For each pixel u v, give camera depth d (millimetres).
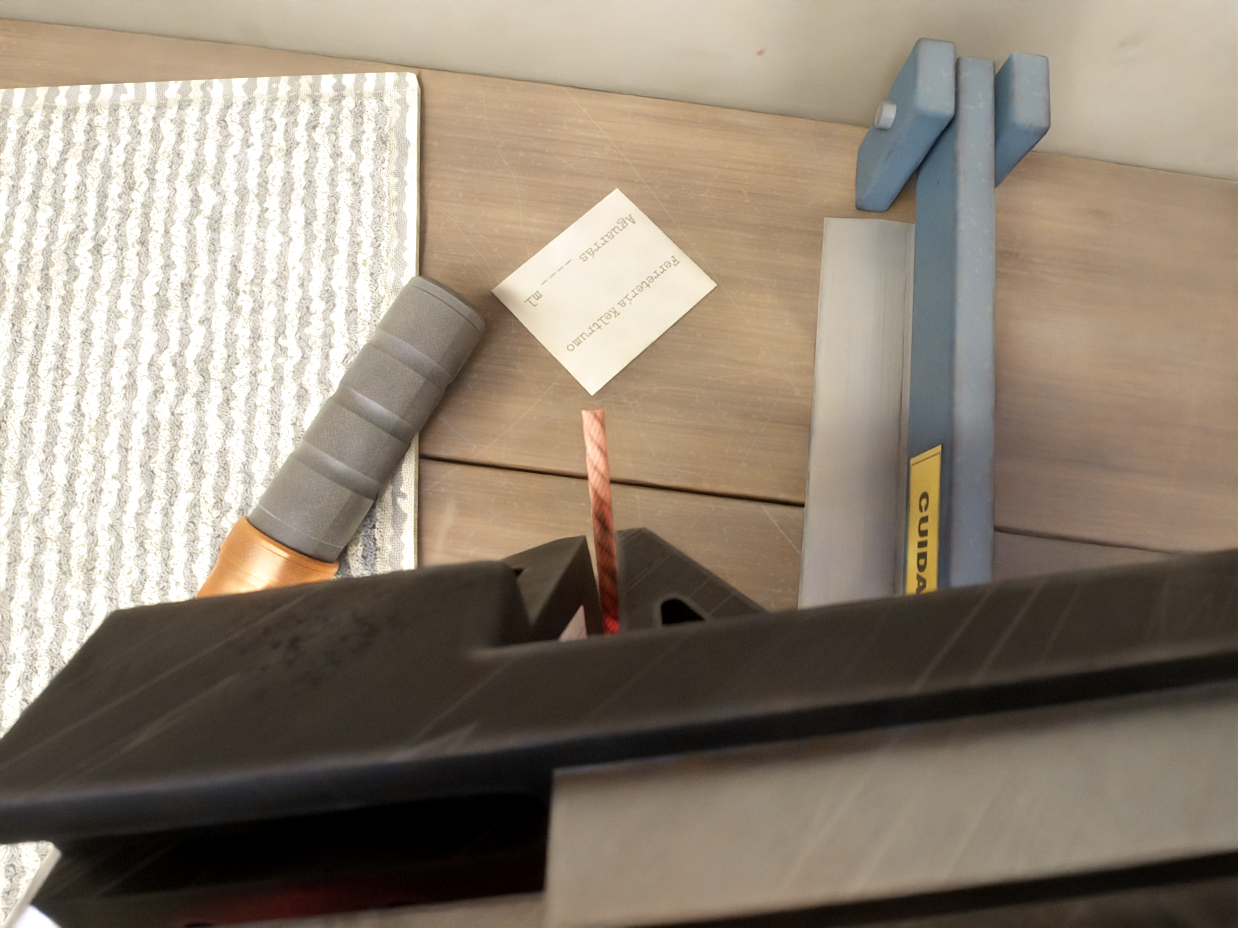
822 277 224
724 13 205
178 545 194
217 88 226
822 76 224
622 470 209
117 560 192
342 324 210
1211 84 206
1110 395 221
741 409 214
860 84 226
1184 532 212
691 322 220
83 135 220
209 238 214
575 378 213
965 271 176
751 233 228
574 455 209
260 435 201
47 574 191
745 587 202
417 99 228
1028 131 184
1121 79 209
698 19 208
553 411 212
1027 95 184
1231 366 225
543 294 219
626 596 80
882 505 205
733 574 203
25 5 233
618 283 220
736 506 208
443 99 234
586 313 218
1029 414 218
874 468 208
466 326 184
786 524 207
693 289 221
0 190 215
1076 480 214
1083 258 231
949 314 177
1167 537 211
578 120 234
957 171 183
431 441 208
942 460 170
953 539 162
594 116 235
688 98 242
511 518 204
